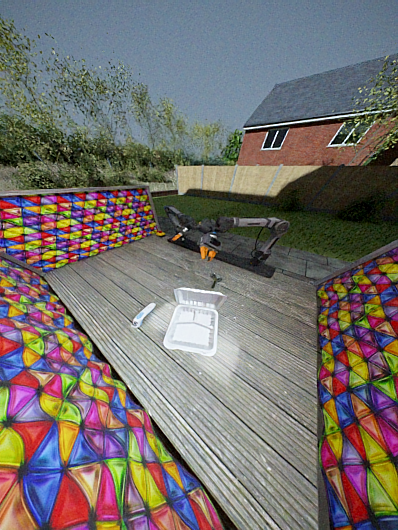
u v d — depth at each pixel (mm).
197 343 488
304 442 313
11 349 254
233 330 533
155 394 374
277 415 347
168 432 319
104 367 400
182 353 460
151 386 387
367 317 402
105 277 778
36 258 732
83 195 727
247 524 238
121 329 525
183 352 463
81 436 207
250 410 353
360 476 237
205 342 492
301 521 241
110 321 551
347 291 554
